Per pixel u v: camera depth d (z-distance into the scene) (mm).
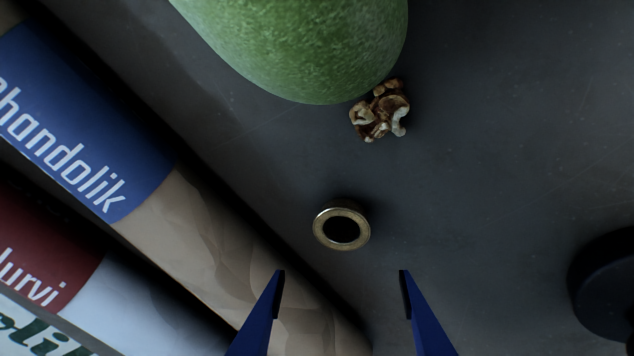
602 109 244
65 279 307
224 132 280
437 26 231
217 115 275
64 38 260
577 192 272
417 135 265
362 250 318
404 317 349
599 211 278
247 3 157
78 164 245
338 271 331
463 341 355
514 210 285
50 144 239
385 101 246
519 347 351
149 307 331
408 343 364
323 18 162
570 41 227
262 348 190
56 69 237
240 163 291
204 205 276
